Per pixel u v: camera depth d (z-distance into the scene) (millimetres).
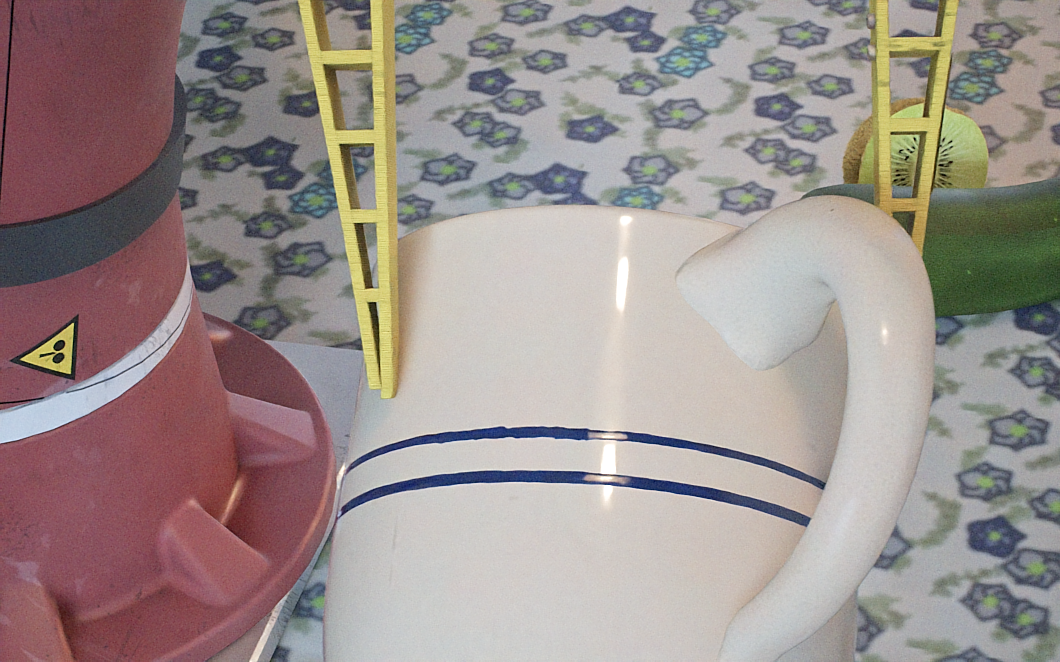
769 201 1078
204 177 1118
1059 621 888
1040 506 931
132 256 840
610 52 1170
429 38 1188
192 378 895
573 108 1138
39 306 821
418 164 1115
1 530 864
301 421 955
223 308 1049
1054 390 978
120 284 841
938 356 997
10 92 764
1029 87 1128
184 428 892
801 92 1136
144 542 890
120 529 882
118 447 869
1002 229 985
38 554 872
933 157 464
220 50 1193
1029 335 1003
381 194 471
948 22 462
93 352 845
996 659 877
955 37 1161
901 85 1135
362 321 473
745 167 1097
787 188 1084
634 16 1191
